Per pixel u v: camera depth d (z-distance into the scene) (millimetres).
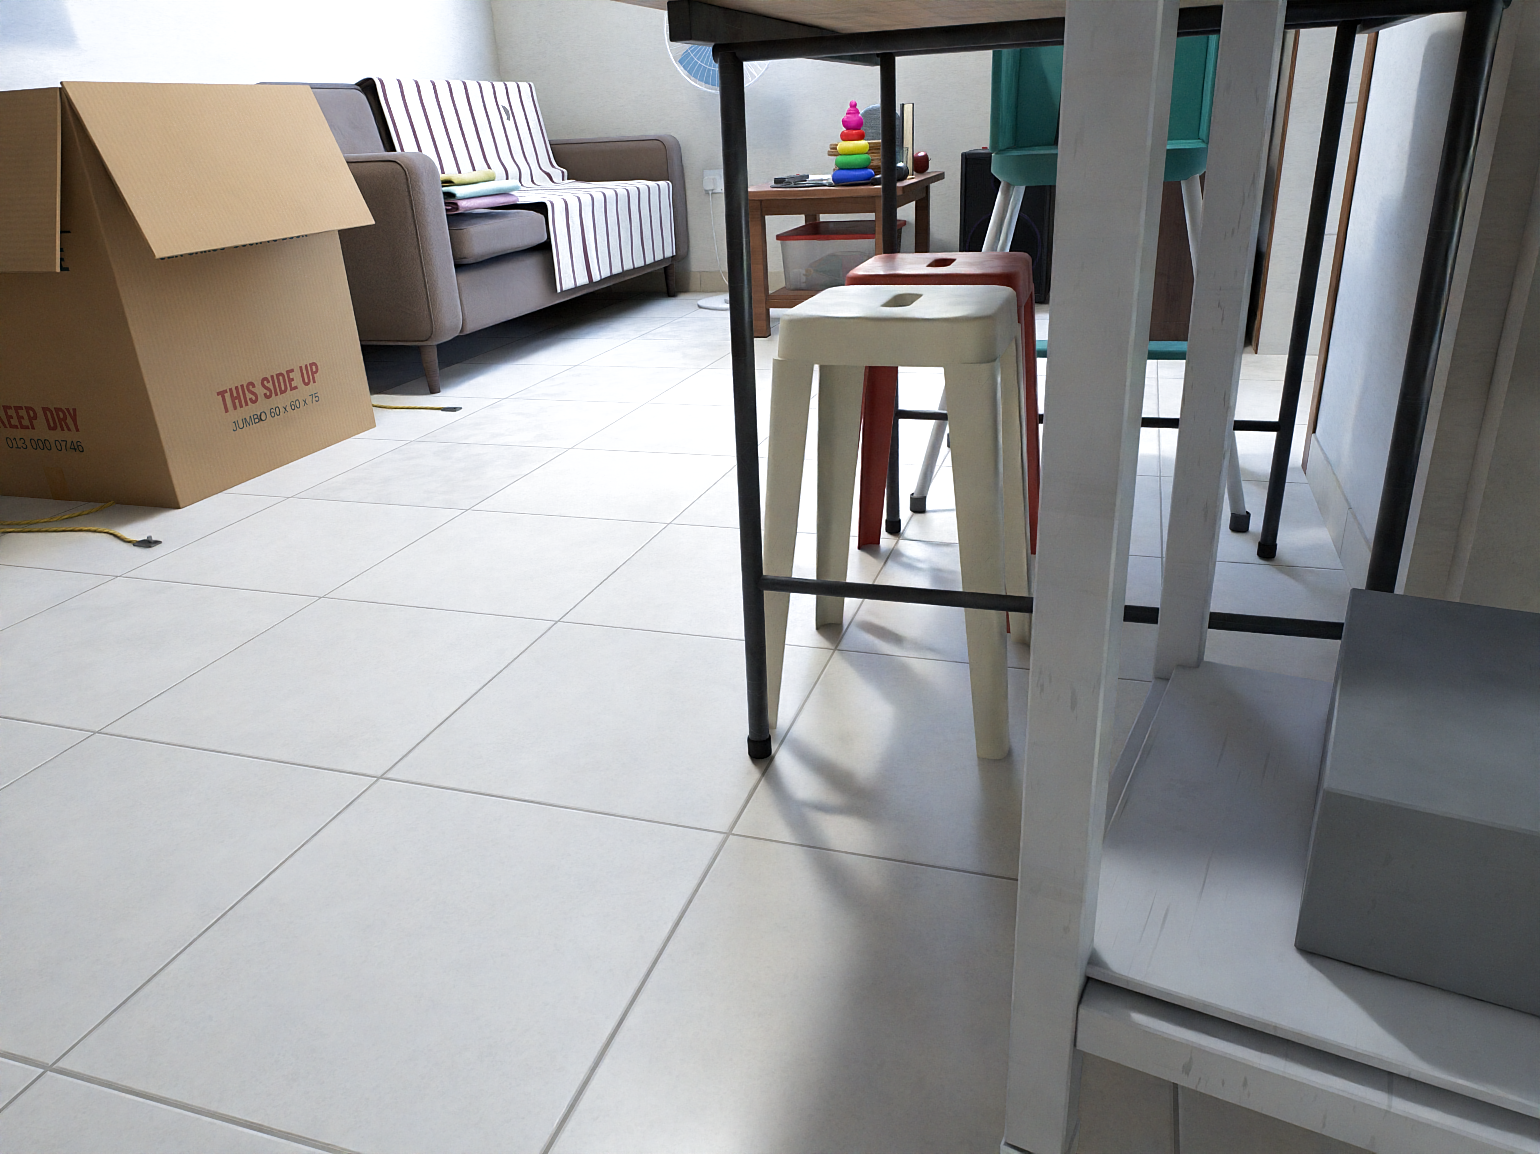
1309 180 2643
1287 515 1742
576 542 1785
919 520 1803
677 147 4060
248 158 2077
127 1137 747
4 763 1219
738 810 1068
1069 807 505
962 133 3855
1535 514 1109
